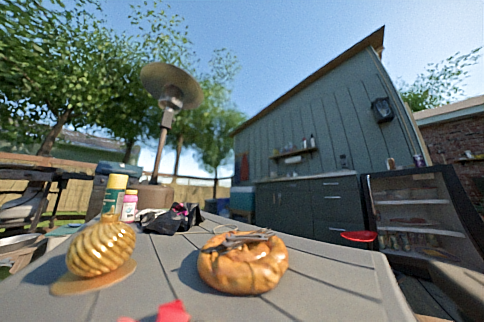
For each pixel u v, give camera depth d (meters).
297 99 2.301
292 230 1.357
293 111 2.321
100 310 0.099
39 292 0.110
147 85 1.453
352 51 1.613
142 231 0.358
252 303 0.129
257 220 1.742
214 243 0.230
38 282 0.121
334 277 0.165
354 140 1.531
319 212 1.198
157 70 1.291
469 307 0.117
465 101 2.998
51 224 1.373
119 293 0.123
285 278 0.173
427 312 0.473
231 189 2.290
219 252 0.205
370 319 0.093
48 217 1.353
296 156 2.111
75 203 3.958
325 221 1.141
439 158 2.630
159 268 0.191
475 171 2.203
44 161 1.529
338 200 1.100
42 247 0.668
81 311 0.096
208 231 0.407
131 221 0.429
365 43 1.491
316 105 2.005
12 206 1.081
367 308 0.105
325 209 1.165
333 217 1.100
